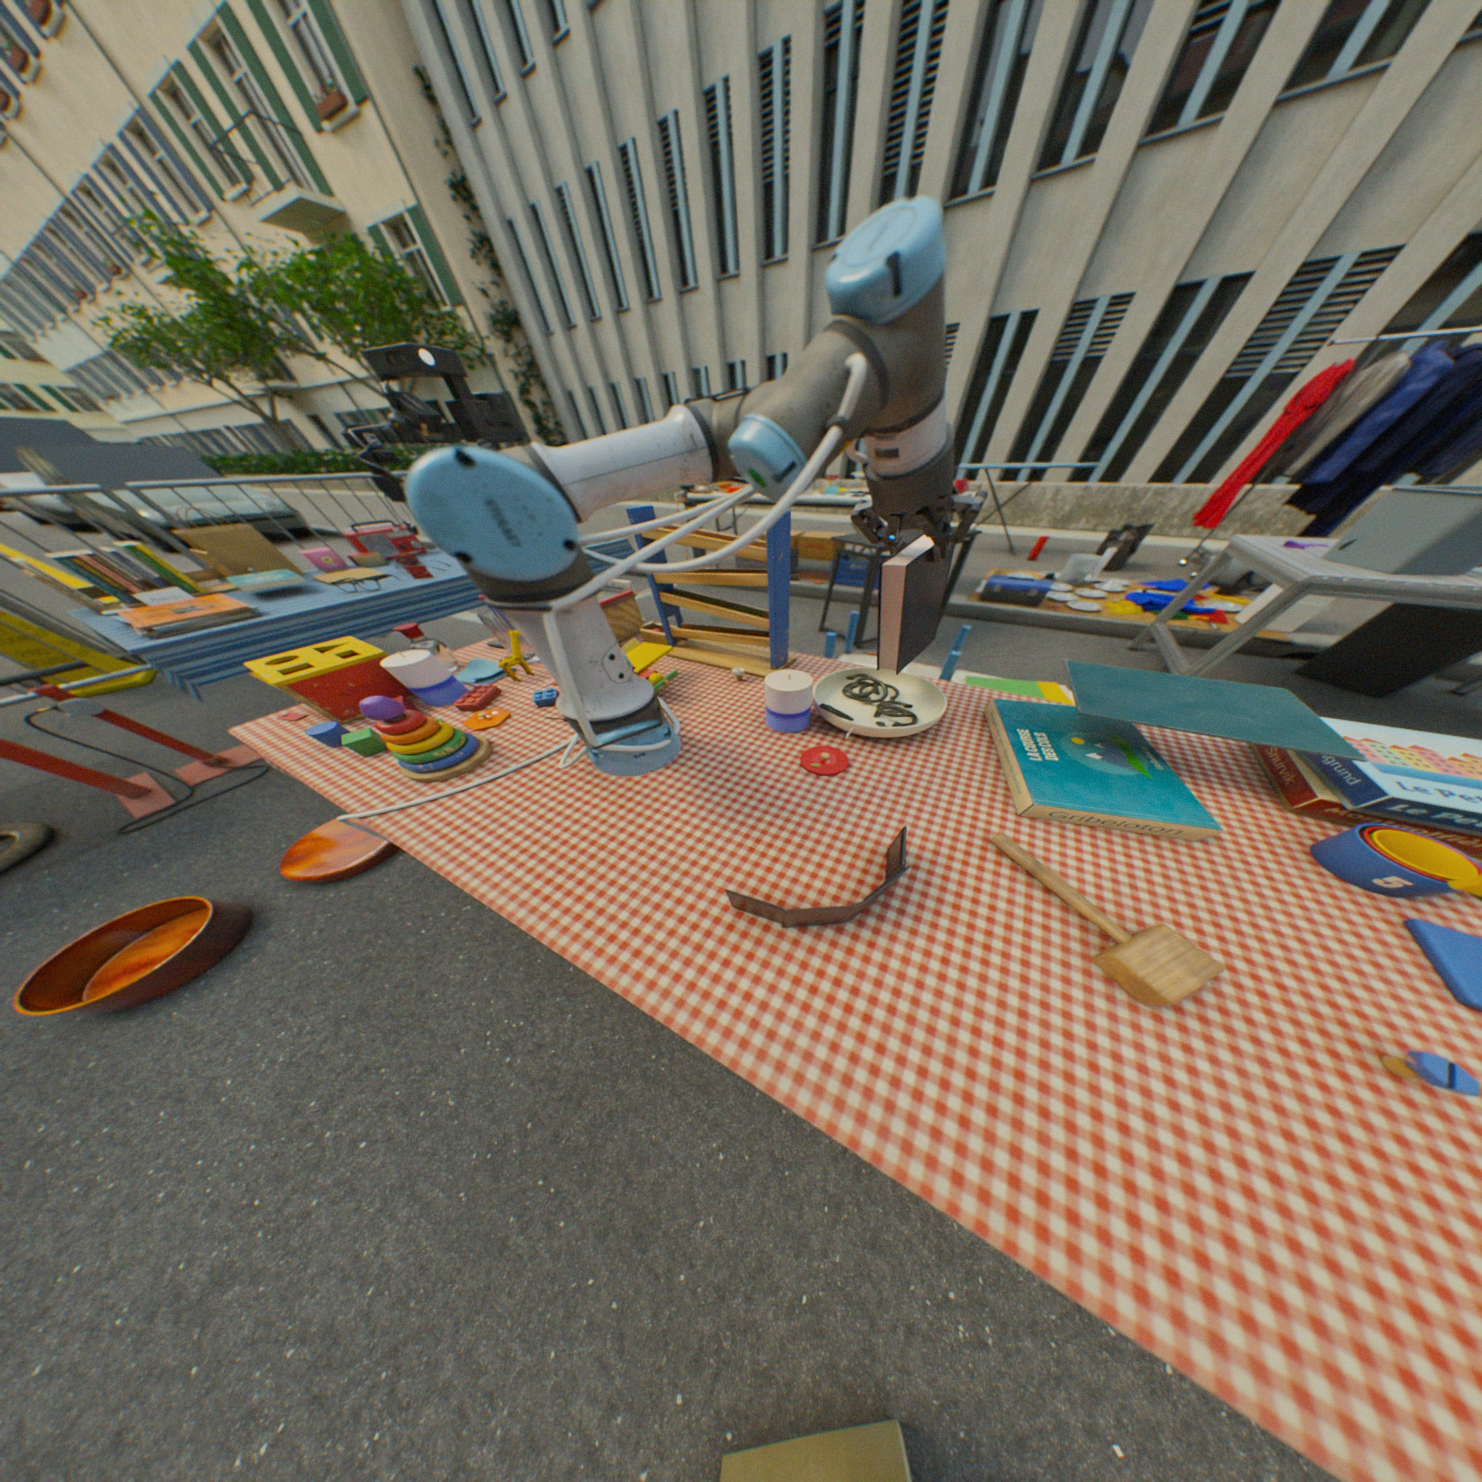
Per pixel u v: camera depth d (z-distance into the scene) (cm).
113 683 206.0
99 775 130.4
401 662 61.5
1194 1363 18.4
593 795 49.9
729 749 57.0
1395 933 34.0
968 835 43.5
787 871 40.3
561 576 23.1
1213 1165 23.4
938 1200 22.5
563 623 25.5
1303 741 39.1
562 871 40.9
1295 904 36.3
